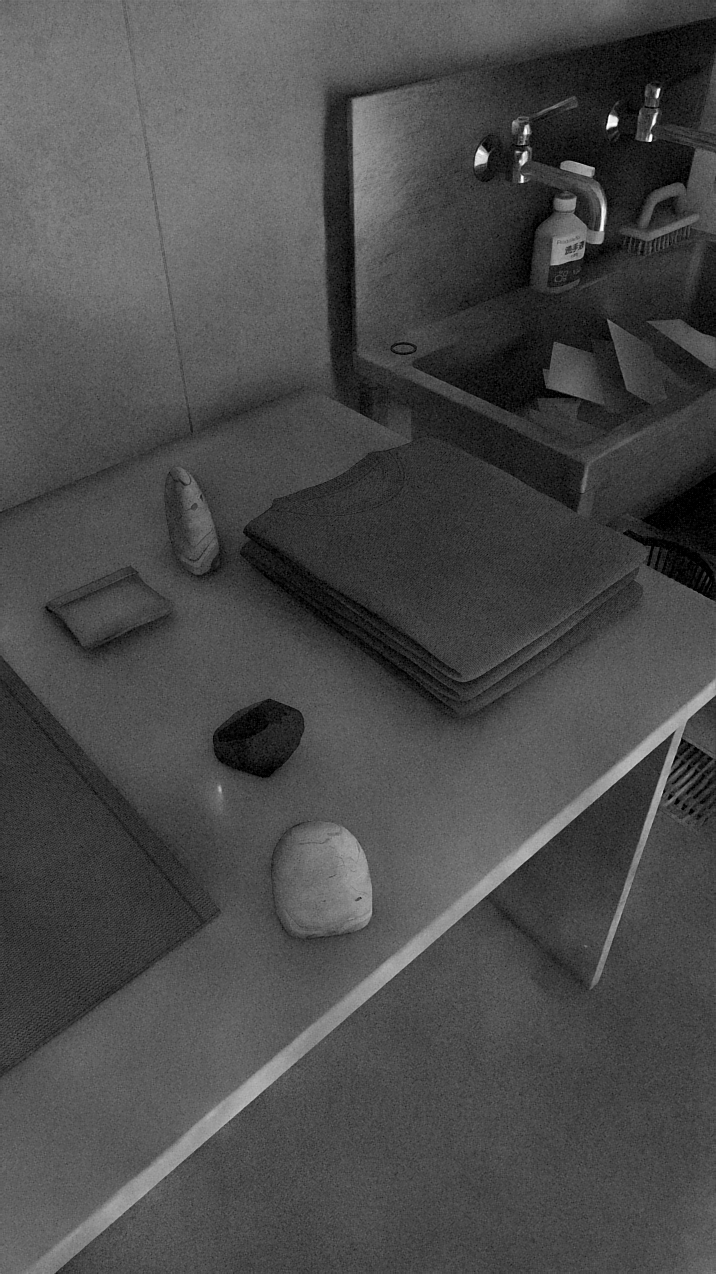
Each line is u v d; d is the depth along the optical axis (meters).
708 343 1.550
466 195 1.267
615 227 1.538
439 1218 1.218
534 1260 1.180
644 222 1.519
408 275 1.269
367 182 1.140
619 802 1.163
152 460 1.170
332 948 0.654
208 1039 0.606
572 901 1.361
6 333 0.991
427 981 1.468
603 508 1.206
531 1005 1.435
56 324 1.024
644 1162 1.263
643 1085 1.340
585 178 1.154
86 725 0.823
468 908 0.701
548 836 0.745
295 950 0.653
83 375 1.079
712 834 1.669
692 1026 1.404
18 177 0.920
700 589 1.871
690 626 0.907
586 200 1.450
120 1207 0.548
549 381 1.327
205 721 0.824
